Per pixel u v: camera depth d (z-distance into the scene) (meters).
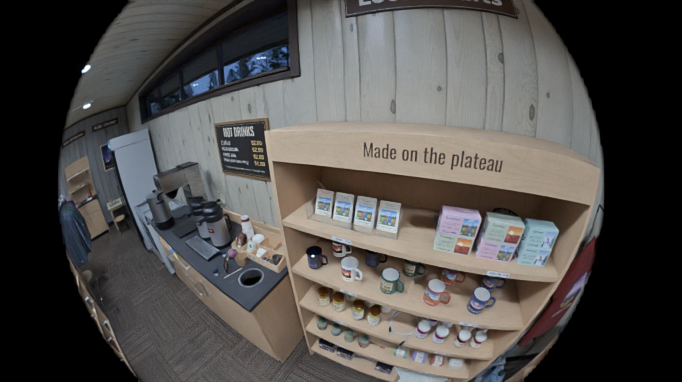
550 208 0.553
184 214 1.979
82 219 1.261
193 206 1.427
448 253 0.625
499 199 0.738
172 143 2.110
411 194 0.941
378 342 1.108
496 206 0.754
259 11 1.017
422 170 0.530
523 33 0.448
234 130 1.397
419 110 0.812
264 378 1.175
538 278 0.427
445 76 0.707
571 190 0.315
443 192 0.861
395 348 1.011
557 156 0.324
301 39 0.934
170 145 2.164
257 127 1.273
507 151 0.401
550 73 0.447
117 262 2.175
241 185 1.612
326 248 1.155
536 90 0.521
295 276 1.053
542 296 0.444
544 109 0.527
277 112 1.176
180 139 1.952
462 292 0.763
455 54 0.651
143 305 1.610
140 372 0.756
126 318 1.324
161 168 2.642
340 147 0.627
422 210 0.916
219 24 1.126
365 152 0.593
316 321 1.294
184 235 1.582
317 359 1.372
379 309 0.931
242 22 1.133
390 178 0.965
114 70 1.239
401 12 0.677
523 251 0.486
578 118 0.418
